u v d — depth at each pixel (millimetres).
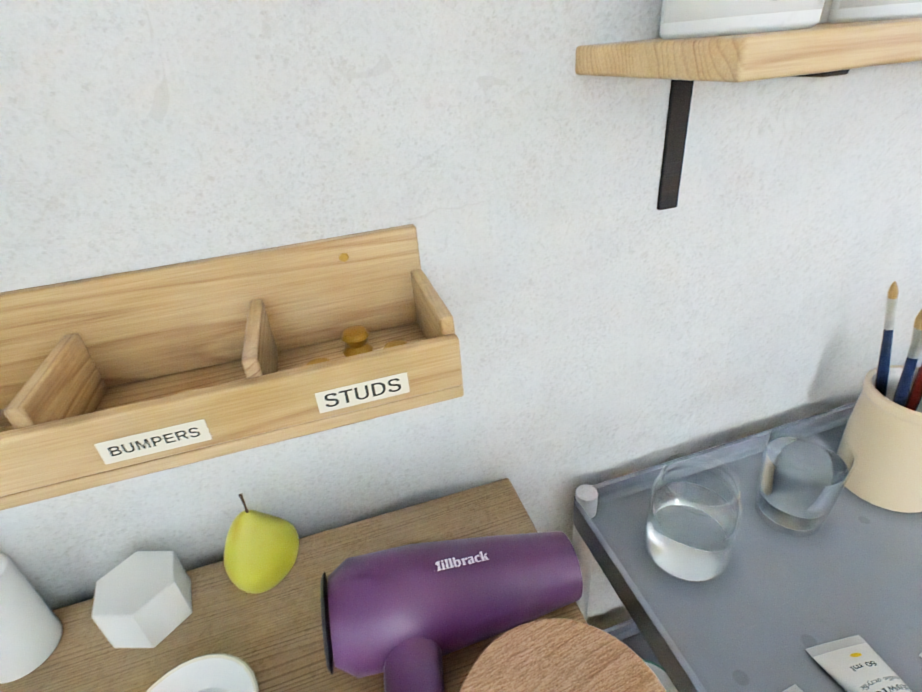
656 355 560
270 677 383
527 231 443
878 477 539
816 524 517
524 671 261
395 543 481
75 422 286
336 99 352
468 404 511
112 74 310
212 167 348
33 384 302
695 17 299
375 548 477
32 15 287
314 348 415
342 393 327
